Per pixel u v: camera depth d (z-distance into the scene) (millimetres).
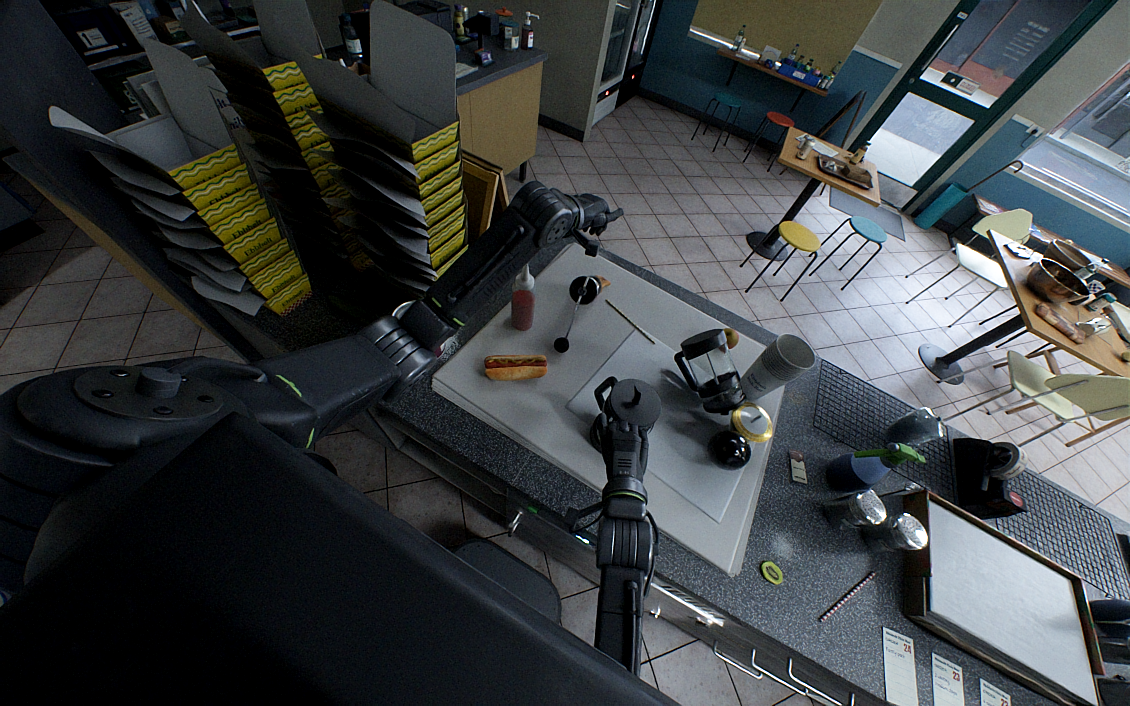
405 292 917
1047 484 937
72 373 153
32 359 1500
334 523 116
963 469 905
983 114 2985
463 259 465
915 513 801
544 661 106
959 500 872
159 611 96
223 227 623
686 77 3901
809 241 2237
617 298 1044
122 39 2043
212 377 220
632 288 1077
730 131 3732
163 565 102
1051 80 2637
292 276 807
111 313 1685
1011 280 1888
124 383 161
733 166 3629
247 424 128
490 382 832
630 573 410
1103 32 2335
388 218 718
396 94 624
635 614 386
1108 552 867
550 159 3091
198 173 549
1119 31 2292
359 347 368
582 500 731
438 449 1083
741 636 825
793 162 2161
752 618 662
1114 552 870
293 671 95
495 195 885
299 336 822
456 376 826
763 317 2438
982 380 2505
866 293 2820
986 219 2500
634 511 453
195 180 552
